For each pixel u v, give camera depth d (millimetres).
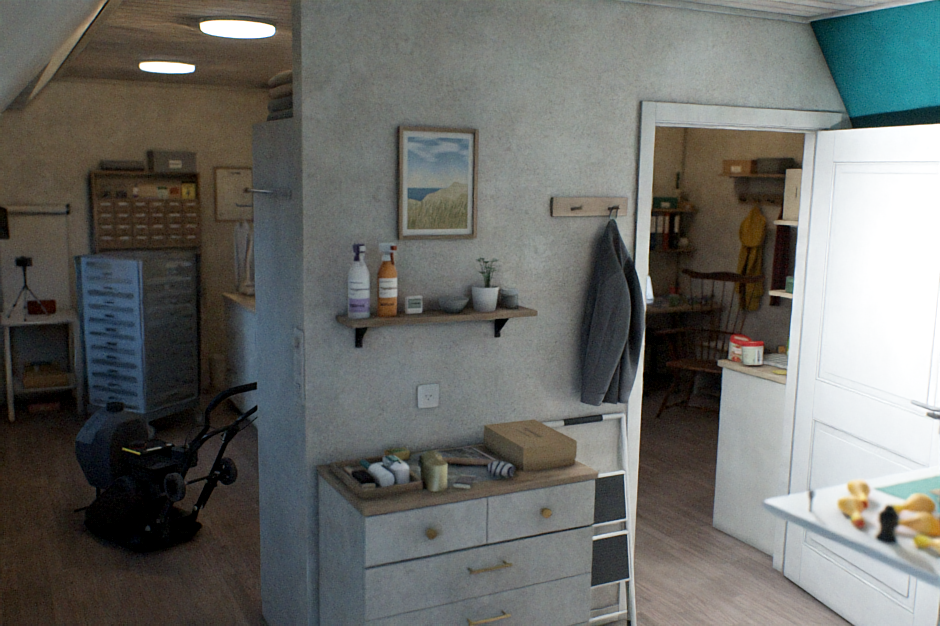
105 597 3958
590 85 3390
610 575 3620
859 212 3716
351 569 2861
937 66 3499
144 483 4472
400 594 2822
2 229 6509
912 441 3461
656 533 4768
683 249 8100
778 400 4408
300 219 2998
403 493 2854
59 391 7294
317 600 3198
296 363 3094
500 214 3299
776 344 7424
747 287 7528
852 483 2385
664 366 8553
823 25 3785
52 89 6960
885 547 2073
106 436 4558
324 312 3051
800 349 4159
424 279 3200
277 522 3521
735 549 4581
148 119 7302
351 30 2949
